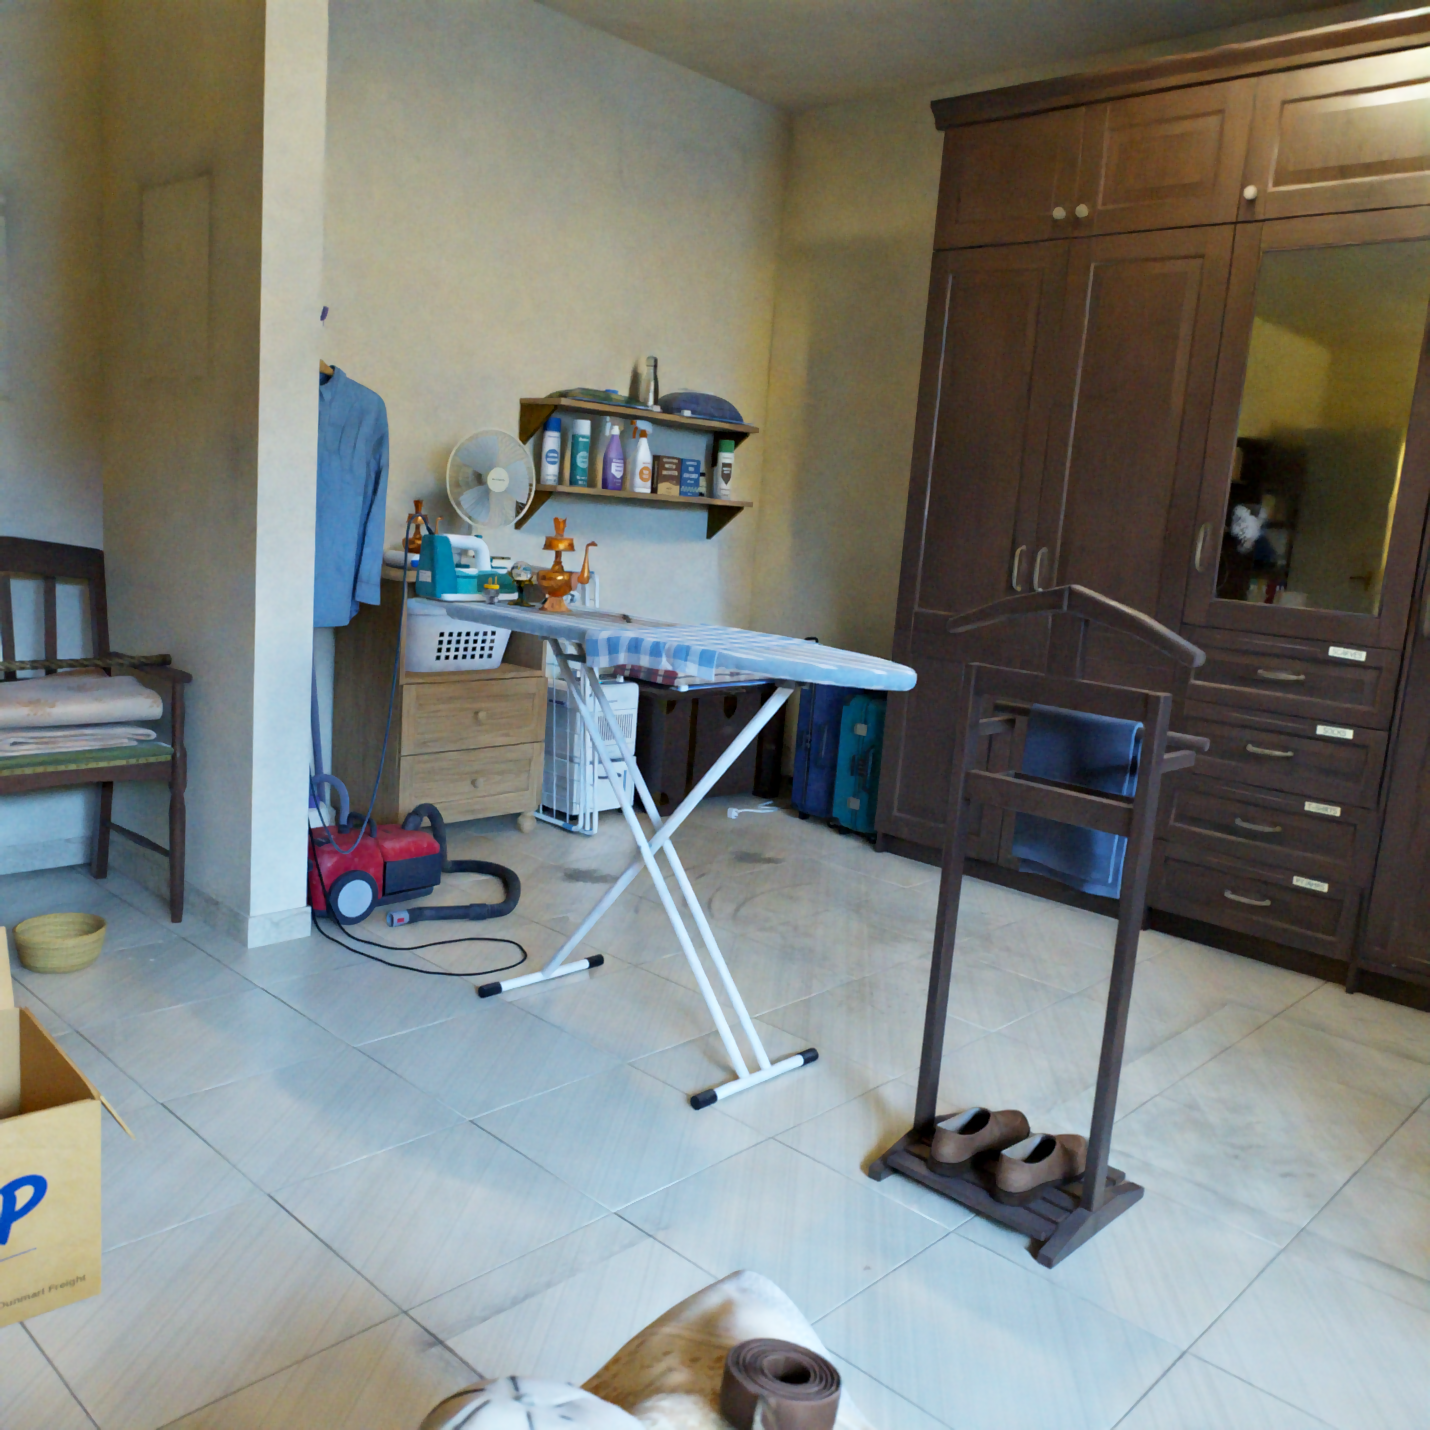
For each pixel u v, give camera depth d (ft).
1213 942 12.236
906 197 16.267
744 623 18.534
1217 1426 5.581
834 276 17.128
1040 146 12.723
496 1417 2.341
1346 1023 10.532
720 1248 6.631
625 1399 3.180
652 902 12.283
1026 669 13.206
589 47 14.827
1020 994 10.607
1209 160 11.595
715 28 14.562
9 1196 5.507
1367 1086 9.305
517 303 14.696
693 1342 3.398
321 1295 5.997
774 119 17.240
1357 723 11.042
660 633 8.566
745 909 12.297
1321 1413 5.722
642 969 10.502
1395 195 10.562
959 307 13.462
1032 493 13.022
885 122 16.407
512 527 15.185
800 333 17.591
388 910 11.464
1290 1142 8.325
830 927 11.952
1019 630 13.231
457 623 13.433
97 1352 5.499
